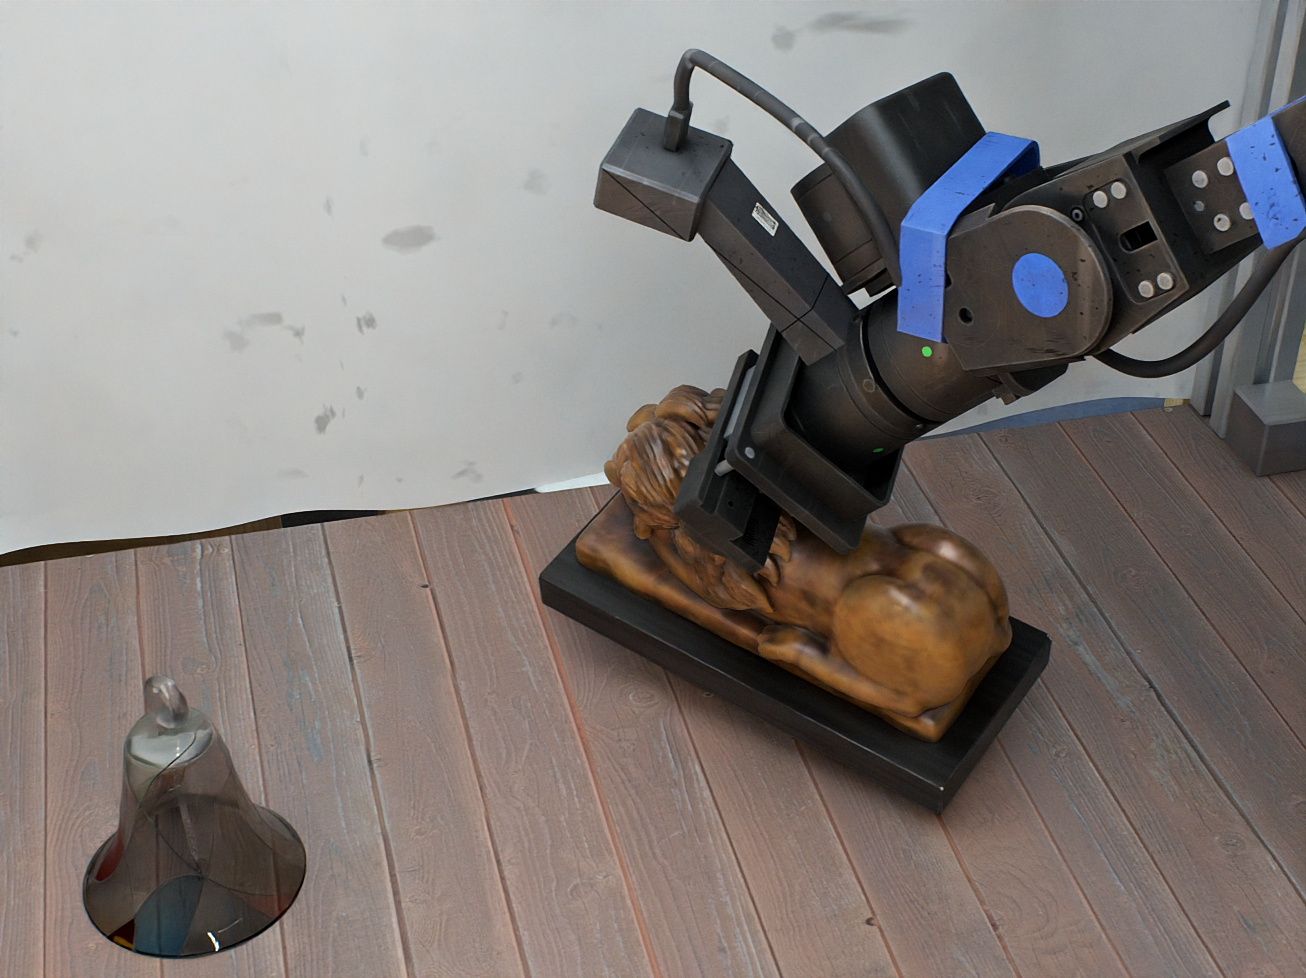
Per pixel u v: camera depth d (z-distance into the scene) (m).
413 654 1.000
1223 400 1.148
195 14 0.934
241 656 0.999
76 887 0.870
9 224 0.968
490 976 0.829
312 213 1.000
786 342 0.844
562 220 1.035
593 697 0.973
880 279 0.785
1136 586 1.045
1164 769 0.931
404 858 0.885
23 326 1.000
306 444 1.077
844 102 1.032
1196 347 0.694
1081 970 0.832
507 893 0.867
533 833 0.897
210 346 1.028
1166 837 0.895
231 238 1.001
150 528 1.078
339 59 0.954
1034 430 1.167
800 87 1.022
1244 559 1.064
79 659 0.997
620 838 0.895
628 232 1.052
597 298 1.068
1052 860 0.884
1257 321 1.117
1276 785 0.923
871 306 0.811
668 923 0.853
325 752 0.941
